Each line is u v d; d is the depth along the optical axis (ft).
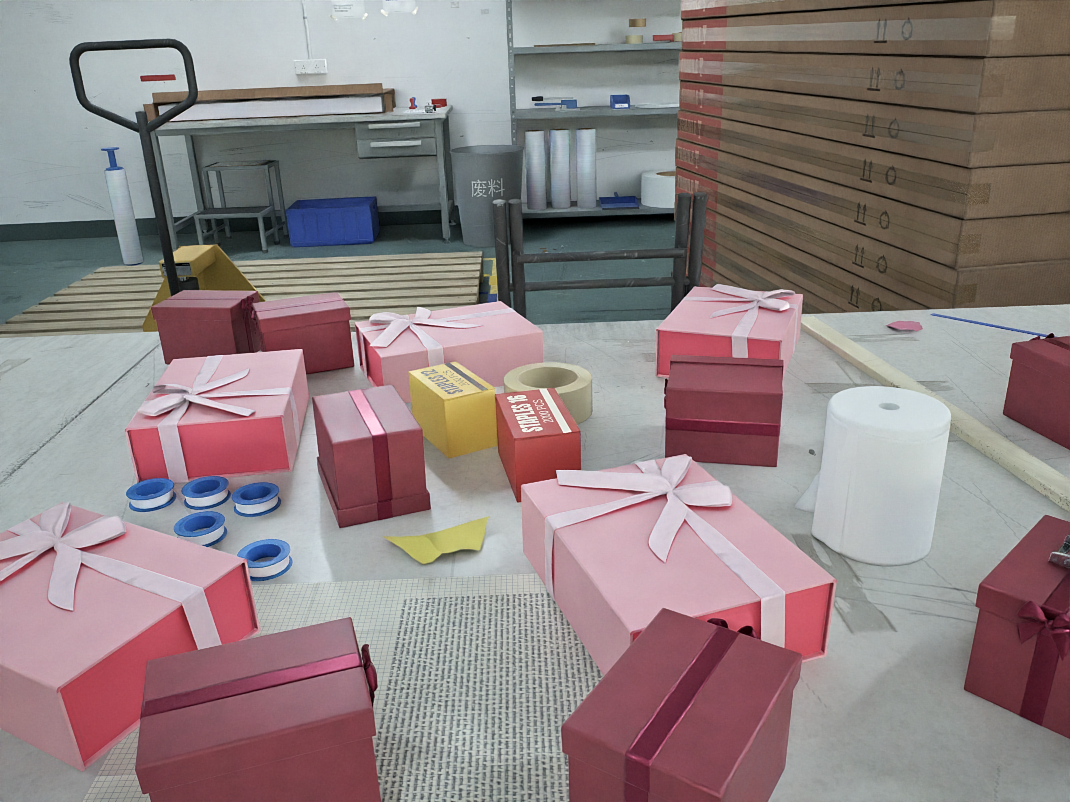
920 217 7.262
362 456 2.836
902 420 2.485
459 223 19.846
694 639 1.819
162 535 2.429
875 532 2.559
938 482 2.547
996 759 1.894
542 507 2.496
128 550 2.362
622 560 2.236
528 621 2.403
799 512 2.900
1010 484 3.024
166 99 17.135
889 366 4.003
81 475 3.329
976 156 6.566
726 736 1.565
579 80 18.825
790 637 2.182
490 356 3.964
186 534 2.801
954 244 6.874
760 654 1.768
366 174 19.463
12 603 2.150
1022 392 3.433
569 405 3.552
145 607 2.115
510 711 2.083
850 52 8.022
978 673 2.051
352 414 2.980
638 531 2.365
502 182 16.955
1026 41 6.313
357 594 2.547
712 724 1.593
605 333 4.704
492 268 15.849
